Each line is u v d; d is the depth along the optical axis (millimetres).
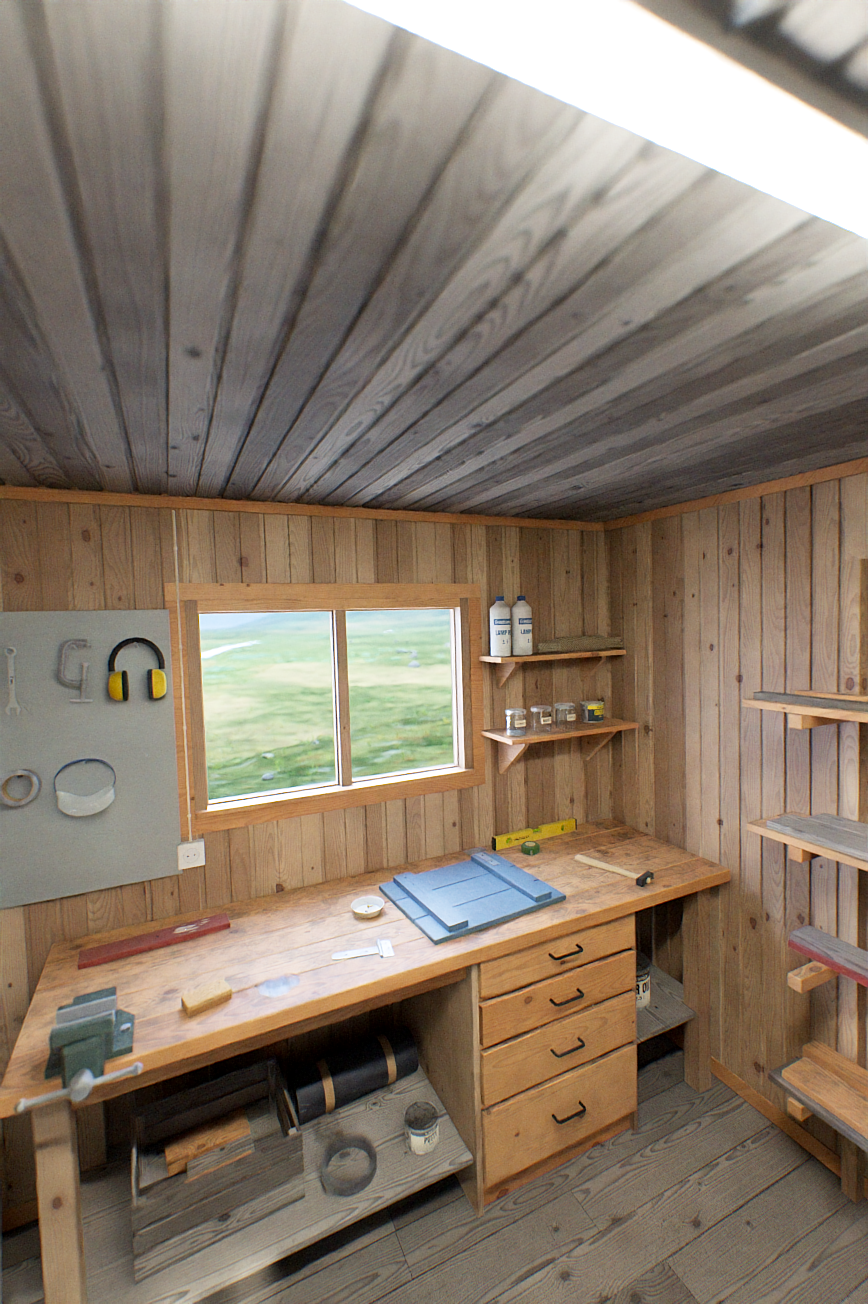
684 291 783
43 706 1730
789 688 1919
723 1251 1631
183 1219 1484
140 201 589
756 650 2013
